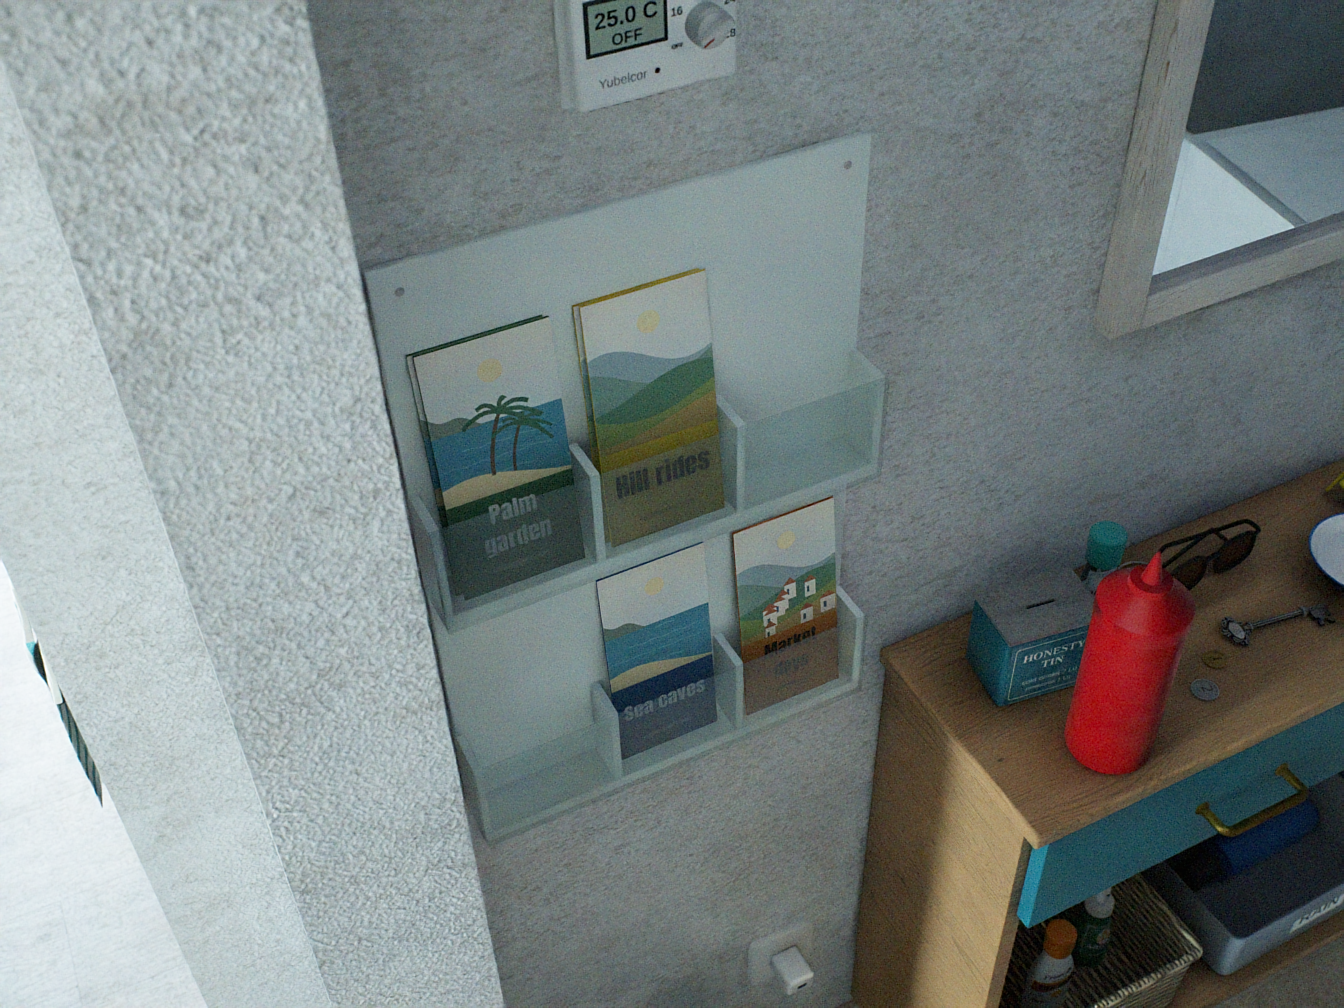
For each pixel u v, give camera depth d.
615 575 1.195
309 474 0.742
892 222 1.115
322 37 0.828
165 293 0.647
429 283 0.948
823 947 1.786
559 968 1.537
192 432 0.696
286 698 0.828
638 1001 1.657
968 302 1.208
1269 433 1.546
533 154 0.936
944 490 1.347
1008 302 1.231
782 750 1.483
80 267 0.622
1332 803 1.972
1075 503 1.458
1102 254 1.249
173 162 0.613
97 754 1.070
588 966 1.562
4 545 0.930
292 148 0.634
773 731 1.455
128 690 1.047
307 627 0.804
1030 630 1.312
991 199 1.149
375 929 0.996
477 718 1.226
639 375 1.061
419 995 1.068
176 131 0.606
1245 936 1.881
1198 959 1.724
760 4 0.946
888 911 1.649
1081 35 1.089
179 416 0.688
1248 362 1.449
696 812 1.479
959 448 1.319
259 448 0.719
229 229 0.643
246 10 0.590
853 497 1.292
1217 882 1.942
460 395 1.002
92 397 0.896
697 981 1.692
